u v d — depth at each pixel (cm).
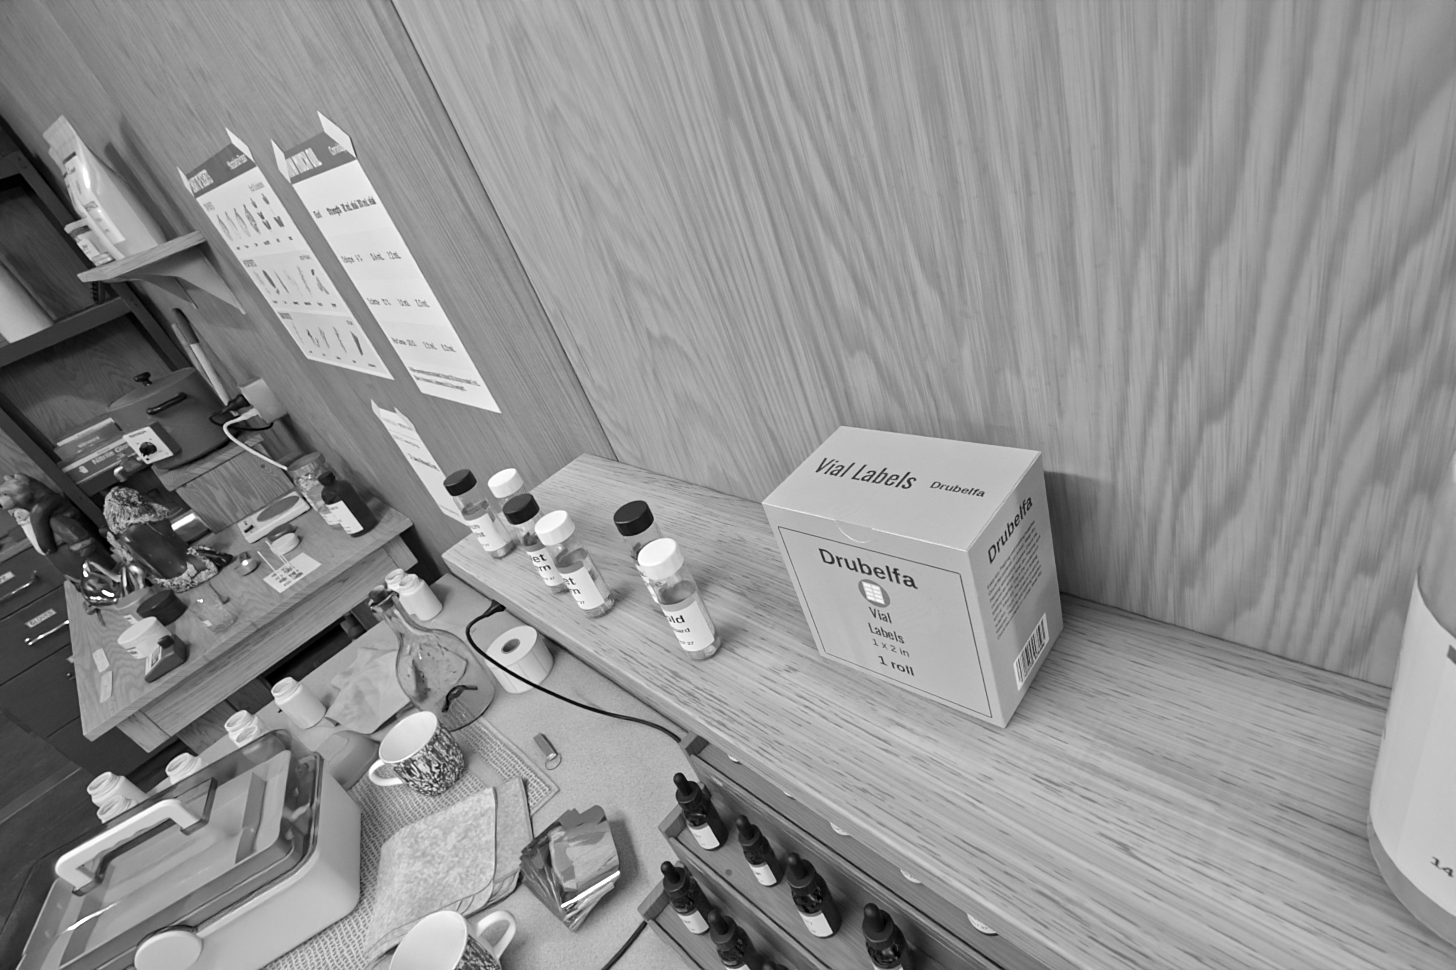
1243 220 21.6
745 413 45.3
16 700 230.5
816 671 36.4
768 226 34.7
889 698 33.7
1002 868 26.2
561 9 35.5
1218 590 29.7
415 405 96.1
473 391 77.0
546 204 46.6
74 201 136.0
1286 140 19.9
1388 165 18.8
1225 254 22.5
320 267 88.0
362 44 50.4
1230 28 19.3
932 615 29.1
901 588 29.4
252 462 179.8
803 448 43.3
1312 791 25.1
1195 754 27.3
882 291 32.4
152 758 262.1
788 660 37.6
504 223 51.7
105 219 118.2
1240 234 21.9
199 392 174.3
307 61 57.7
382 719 119.7
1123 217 23.8
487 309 62.4
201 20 67.6
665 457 56.1
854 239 31.7
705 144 34.3
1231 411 25.1
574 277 49.5
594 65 36.2
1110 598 33.9
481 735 111.4
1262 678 28.9
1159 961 22.6
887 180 28.9
